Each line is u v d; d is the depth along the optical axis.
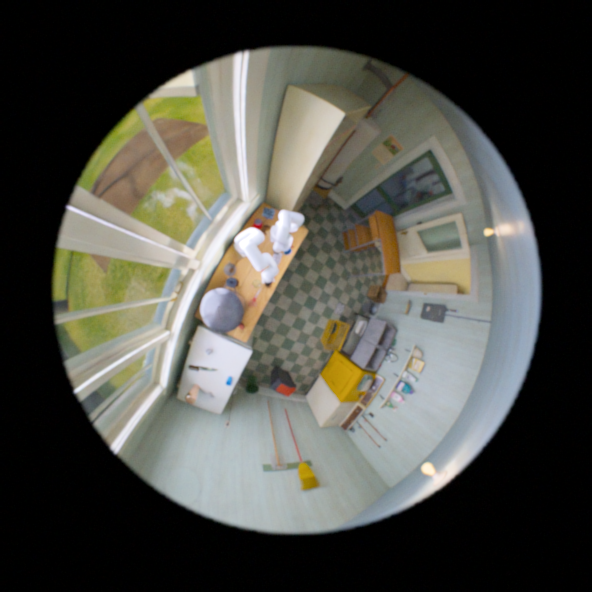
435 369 1.061
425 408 0.854
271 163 0.674
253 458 0.684
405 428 0.877
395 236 1.649
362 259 2.646
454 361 0.866
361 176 1.541
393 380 1.550
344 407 1.613
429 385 1.010
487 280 0.718
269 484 0.423
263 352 2.055
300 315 2.236
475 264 0.936
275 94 0.185
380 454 0.820
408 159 0.849
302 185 0.791
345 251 2.411
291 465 0.716
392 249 1.616
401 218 1.817
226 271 1.016
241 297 1.026
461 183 0.565
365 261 2.680
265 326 2.051
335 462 0.842
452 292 1.971
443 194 0.954
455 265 1.625
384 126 0.640
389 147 0.864
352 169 1.501
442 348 1.116
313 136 0.400
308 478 0.546
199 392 0.964
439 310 1.349
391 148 0.861
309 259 2.238
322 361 2.449
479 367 0.508
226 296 0.837
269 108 0.249
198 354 0.979
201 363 0.987
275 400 1.876
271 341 2.093
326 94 0.201
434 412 0.715
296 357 2.256
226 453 0.614
